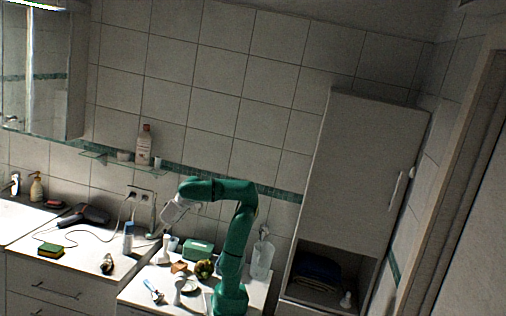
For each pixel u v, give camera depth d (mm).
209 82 1888
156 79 1931
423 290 1243
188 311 1594
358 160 1531
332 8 1716
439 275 1209
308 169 1916
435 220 1181
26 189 2235
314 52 1769
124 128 2029
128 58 1927
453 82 1294
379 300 1553
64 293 1757
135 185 2106
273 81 1834
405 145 1485
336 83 1787
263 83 1845
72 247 1841
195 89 1910
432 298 1232
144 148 1953
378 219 1579
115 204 2159
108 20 1895
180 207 1514
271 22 1767
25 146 2161
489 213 1025
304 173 1925
